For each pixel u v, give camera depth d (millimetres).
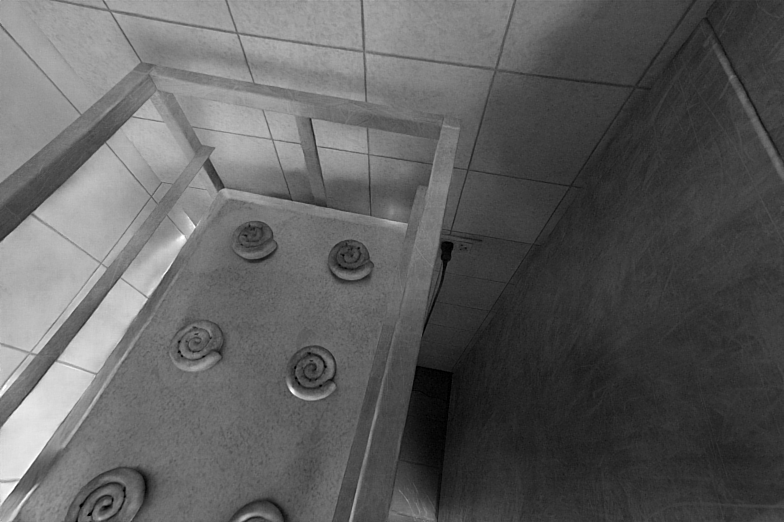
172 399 509
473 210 791
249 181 849
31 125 623
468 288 1090
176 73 499
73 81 675
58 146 416
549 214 757
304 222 681
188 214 1026
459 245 896
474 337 1413
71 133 428
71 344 758
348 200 841
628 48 473
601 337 463
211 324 542
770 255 266
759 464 251
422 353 1701
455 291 1122
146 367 531
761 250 273
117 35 597
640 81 504
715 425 285
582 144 602
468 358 1378
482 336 1195
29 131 622
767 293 263
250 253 613
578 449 473
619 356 418
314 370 516
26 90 610
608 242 487
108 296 821
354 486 369
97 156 739
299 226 676
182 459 472
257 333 564
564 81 521
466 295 1131
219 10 529
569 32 469
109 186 776
